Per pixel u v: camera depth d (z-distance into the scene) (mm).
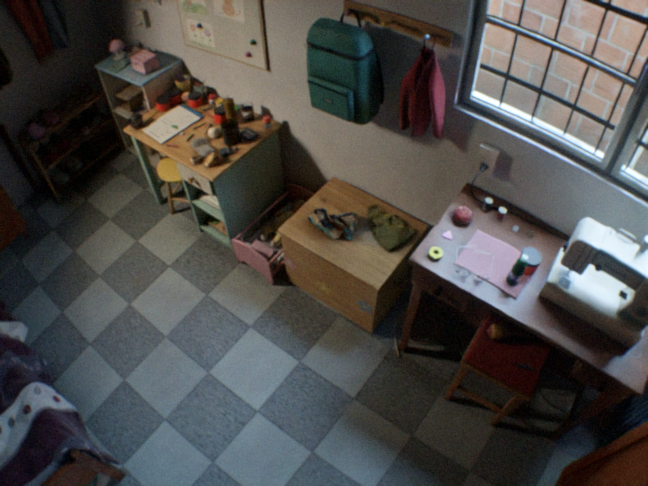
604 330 1290
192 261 2415
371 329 2097
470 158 1637
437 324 2154
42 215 2661
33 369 1763
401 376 2021
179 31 2144
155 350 2105
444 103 1503
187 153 2064
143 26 2238
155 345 2121
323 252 1910
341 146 2044
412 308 1769
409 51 1471
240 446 1838
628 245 1158
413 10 1340
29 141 2367
